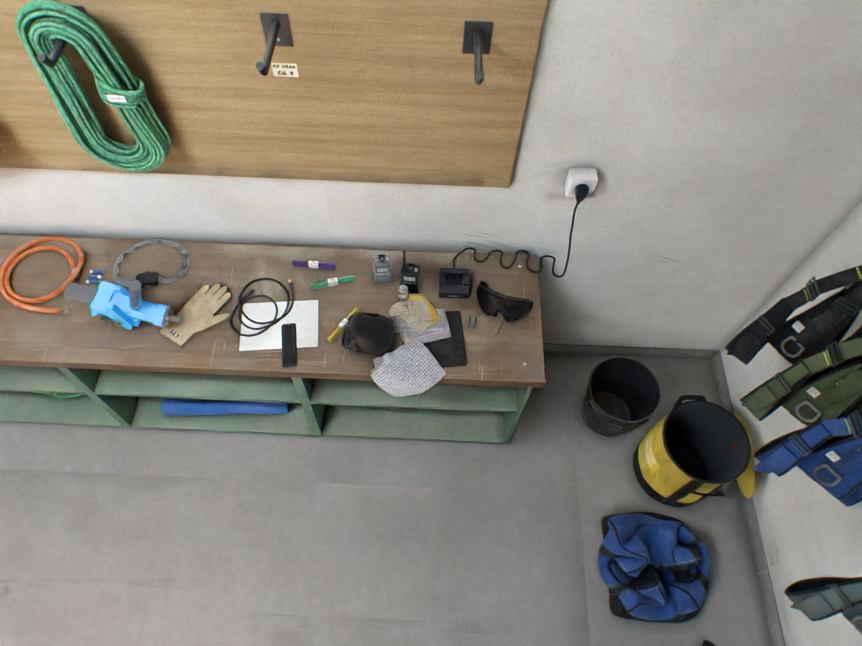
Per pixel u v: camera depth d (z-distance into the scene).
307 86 1.526
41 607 2.196
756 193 1.823
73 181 1.886
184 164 1.778
